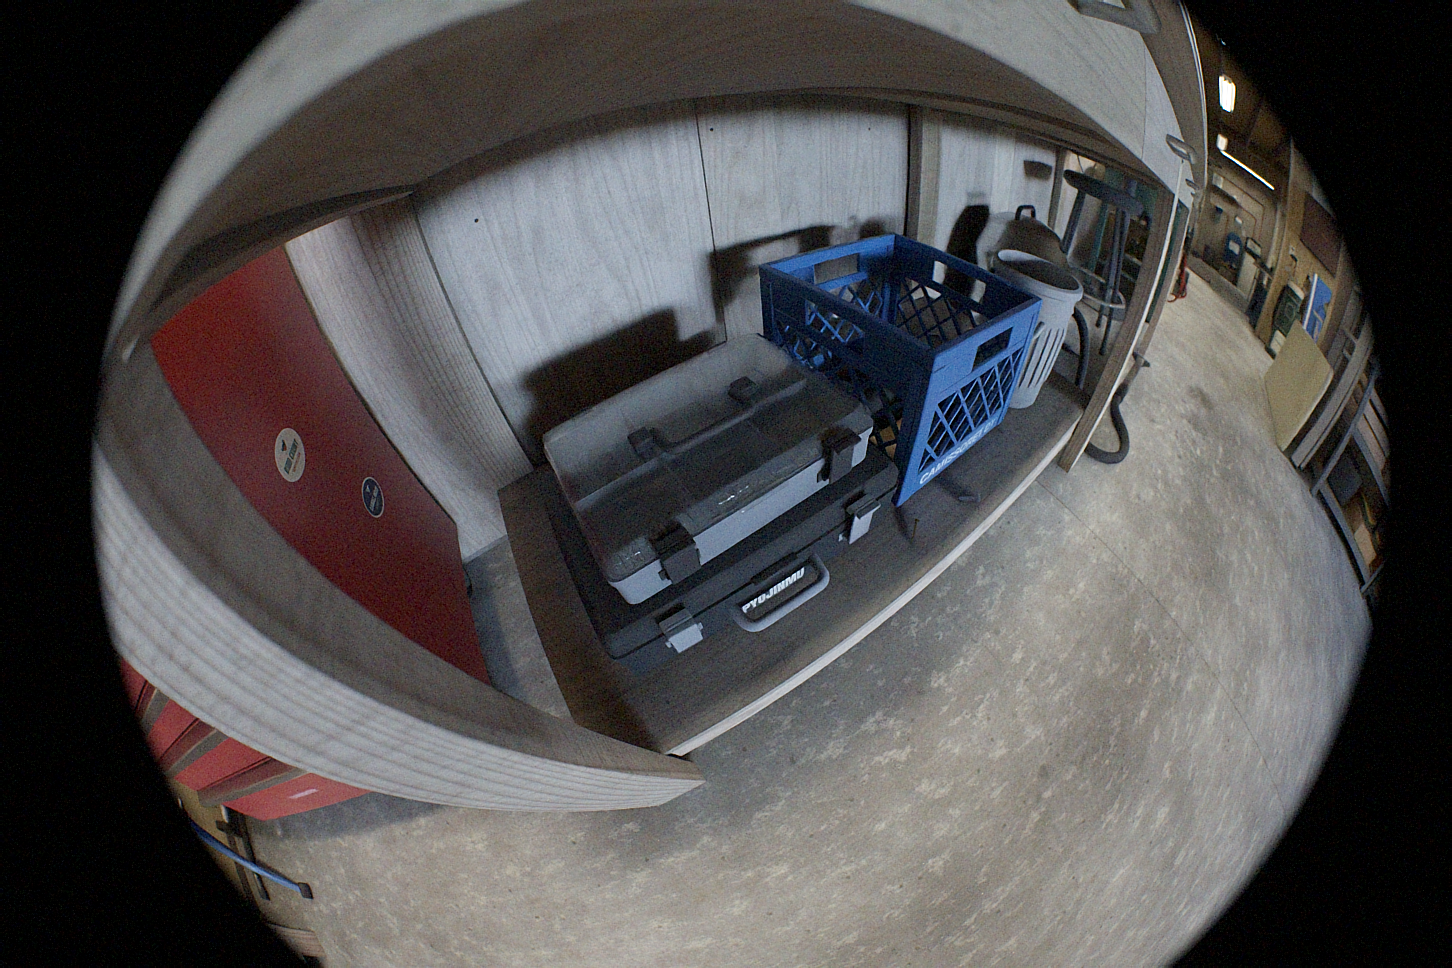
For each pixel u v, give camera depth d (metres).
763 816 0.498
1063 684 0.545
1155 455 0.840
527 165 0.451
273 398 0.242
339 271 0.359
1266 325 1.349
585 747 0.228
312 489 0.294
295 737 0.060
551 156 0.461
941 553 0.570
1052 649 0.594
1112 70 0.066
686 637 0.449
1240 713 0.306
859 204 0.820
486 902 0.352
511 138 0.320
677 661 0.510
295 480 0.263
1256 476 0.692
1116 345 0.587
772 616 0.484
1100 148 0.279
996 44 0.051
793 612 0.541
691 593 0.444
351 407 0.446
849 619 0.525
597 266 0.633
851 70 0.182
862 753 0.549
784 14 0.064
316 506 0.293
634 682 0.493
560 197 0.517
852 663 0.651
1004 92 0.145
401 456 0.607
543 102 0.154
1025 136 0.891
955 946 0.274
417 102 0.055
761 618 0.484
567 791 0.224
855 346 0.845
